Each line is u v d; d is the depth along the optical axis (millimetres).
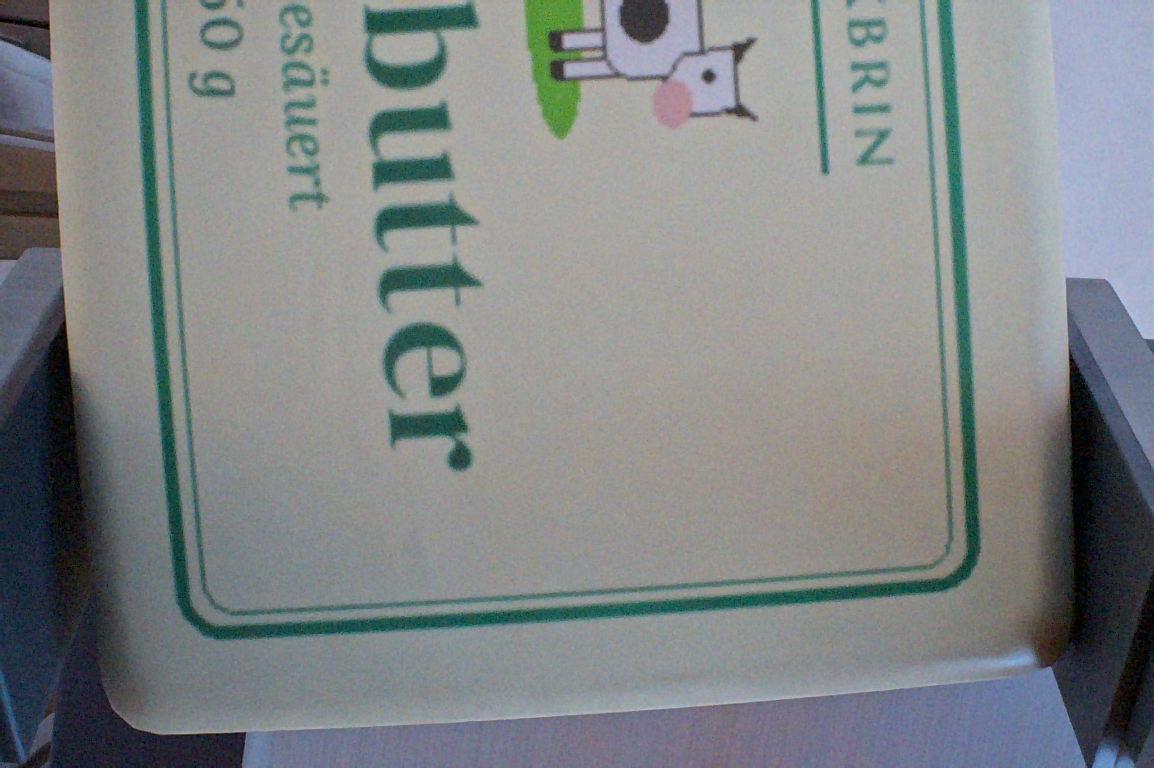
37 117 1128
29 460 97
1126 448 100
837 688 104
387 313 100
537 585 101
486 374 100
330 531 100
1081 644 106
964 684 278
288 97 99
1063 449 104
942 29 102
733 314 101
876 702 278
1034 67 103
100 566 100
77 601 107
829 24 101
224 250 99
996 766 279
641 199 101
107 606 100
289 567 100
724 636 102
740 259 101
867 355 102
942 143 102
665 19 100
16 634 94
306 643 100
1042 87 103
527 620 101
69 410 105
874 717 278
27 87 1126
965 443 103
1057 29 273
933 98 102
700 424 102
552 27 100
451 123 100
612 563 102
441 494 101
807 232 102
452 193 100
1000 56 102
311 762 274
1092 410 105
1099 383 107
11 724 93
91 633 374
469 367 100
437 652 101
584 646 102
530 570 101
